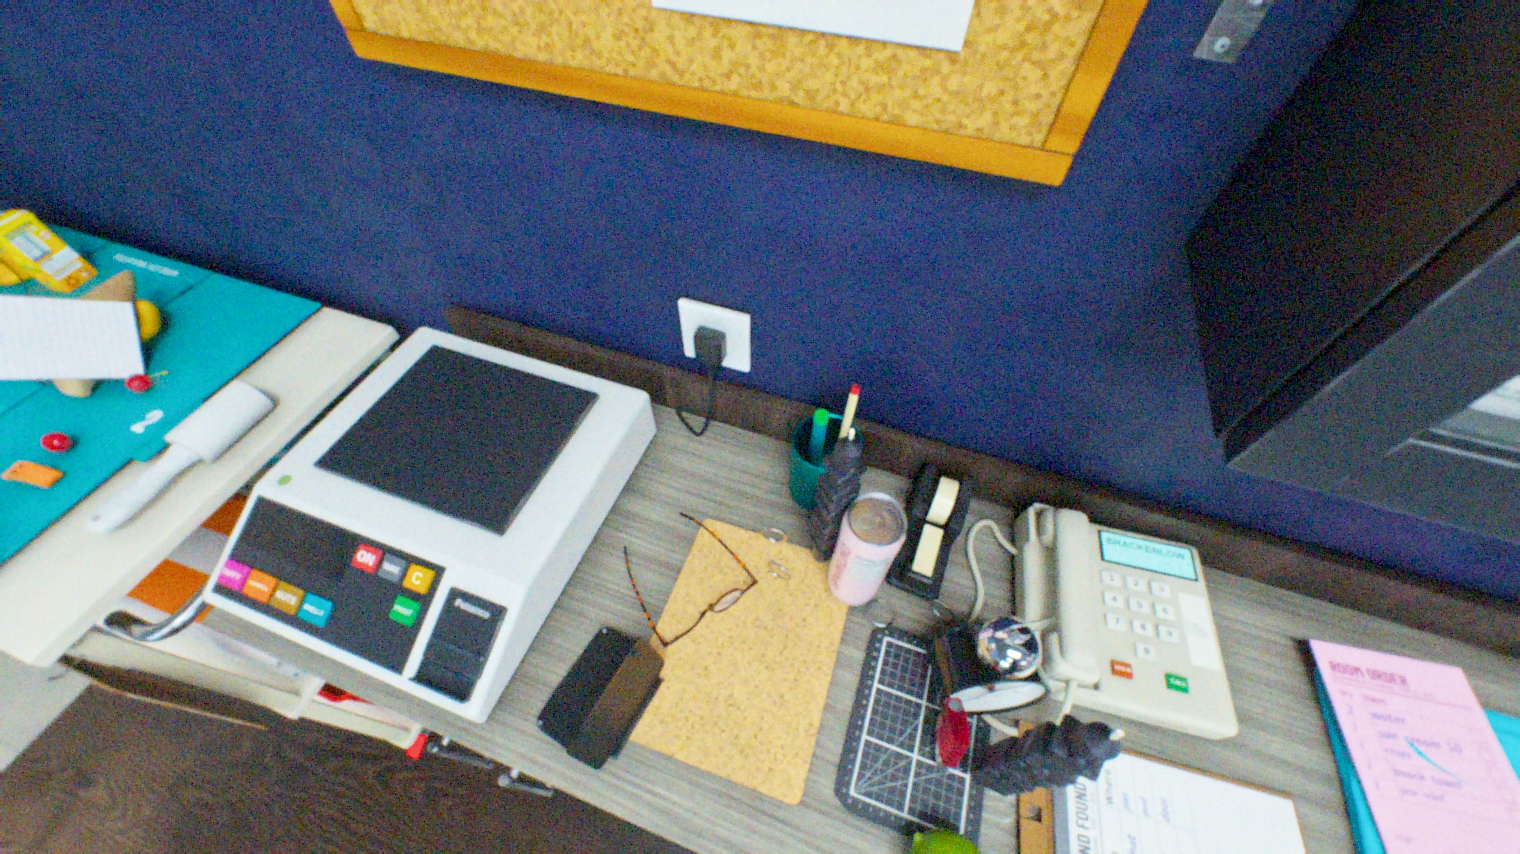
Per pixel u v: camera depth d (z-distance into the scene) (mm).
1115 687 527
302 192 713
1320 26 299
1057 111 356
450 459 596
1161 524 614
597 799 504
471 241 673
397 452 601
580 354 747
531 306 732
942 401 609
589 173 537
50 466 688
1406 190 223
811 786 512
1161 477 585
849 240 496
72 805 1245
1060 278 456
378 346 847
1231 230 344
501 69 466
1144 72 339
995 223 440
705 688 556
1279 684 568
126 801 1251
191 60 602
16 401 749
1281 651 588
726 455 727
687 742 528
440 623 524
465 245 683
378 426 621
